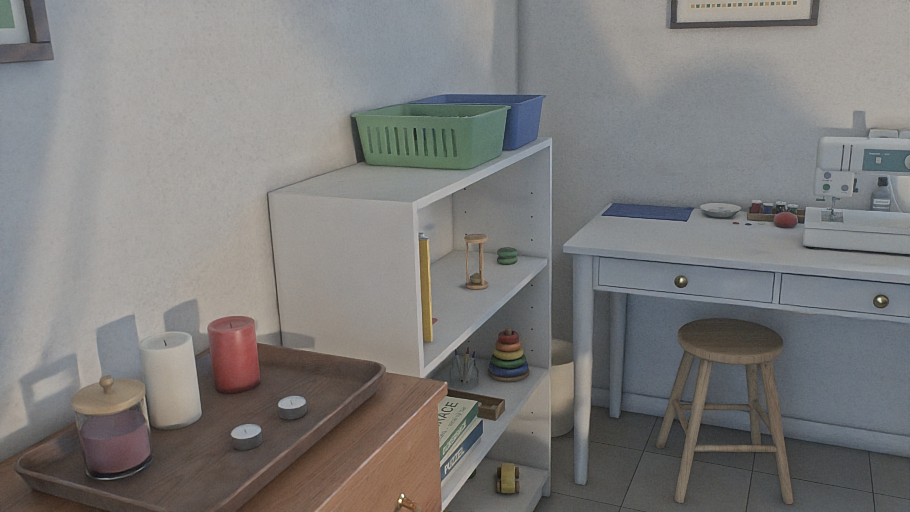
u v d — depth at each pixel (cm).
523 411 229.2
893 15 219.8
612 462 250.7
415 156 166.6
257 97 143.1
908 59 221.2
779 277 200.8
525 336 222.5
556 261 279.6
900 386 244.9
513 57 261.3
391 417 110.2
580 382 229.7
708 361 223.3
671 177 255.9
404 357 145.0
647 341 274.0
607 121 259.3
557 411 263.5
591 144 263.5
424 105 186.1
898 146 195.6
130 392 96.2
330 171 167.1
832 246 204.6
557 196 273.1
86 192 110.9
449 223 220.2
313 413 110.7
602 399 285.5
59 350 109.0
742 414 266.2
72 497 91.3
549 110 266.1
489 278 197.9
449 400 183.3
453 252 221.2
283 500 91.6
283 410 109.0
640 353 276.2
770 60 235.2
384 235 139.7
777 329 255.2
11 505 92.2
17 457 102.6
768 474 241.7
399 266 140.2
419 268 140.5
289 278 150.8
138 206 119.7
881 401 248.3
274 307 153.2
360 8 172.3
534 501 227.3
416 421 111.8
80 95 108.6
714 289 208.0
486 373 220.2
